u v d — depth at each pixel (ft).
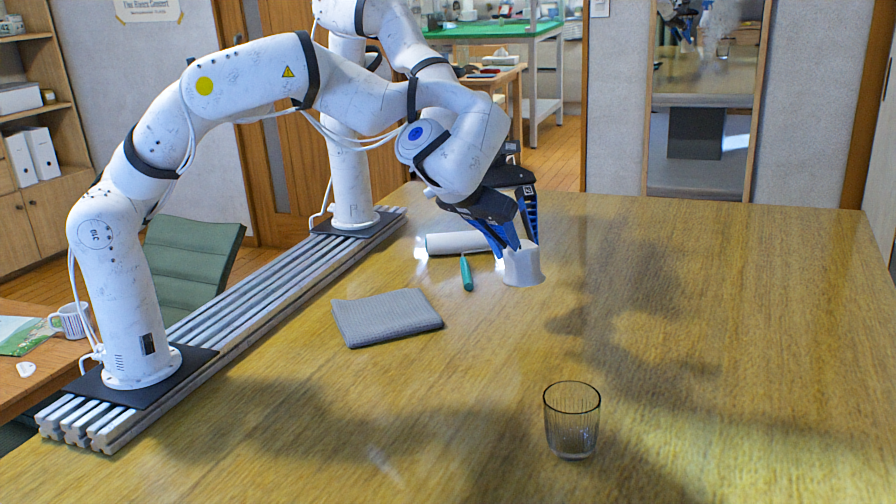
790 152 8.336
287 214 11.873
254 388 3.901
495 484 3.070
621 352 4.013
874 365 3.743
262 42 3.003
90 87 12.461
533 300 4.687
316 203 11.531
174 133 3.320
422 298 4.672
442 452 3.292
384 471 3.194
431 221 6.246
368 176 5.730
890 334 4.022
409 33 4.476
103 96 12.419
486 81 13.617
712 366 3.825
